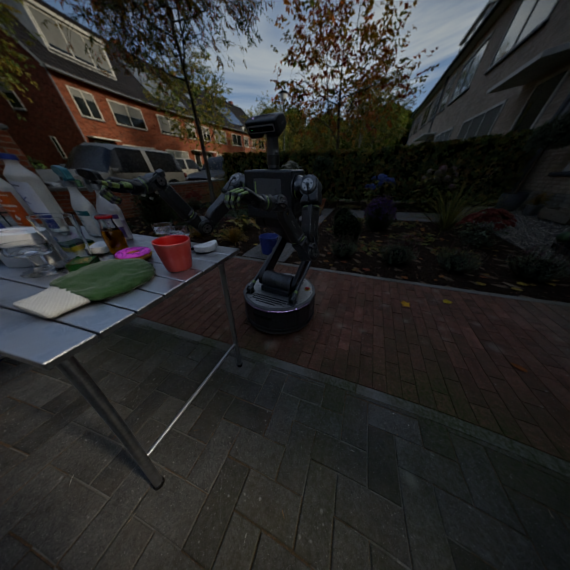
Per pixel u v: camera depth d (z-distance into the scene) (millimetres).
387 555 661
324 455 837
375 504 734
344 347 1313
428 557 665
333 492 753
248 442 875
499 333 1428
